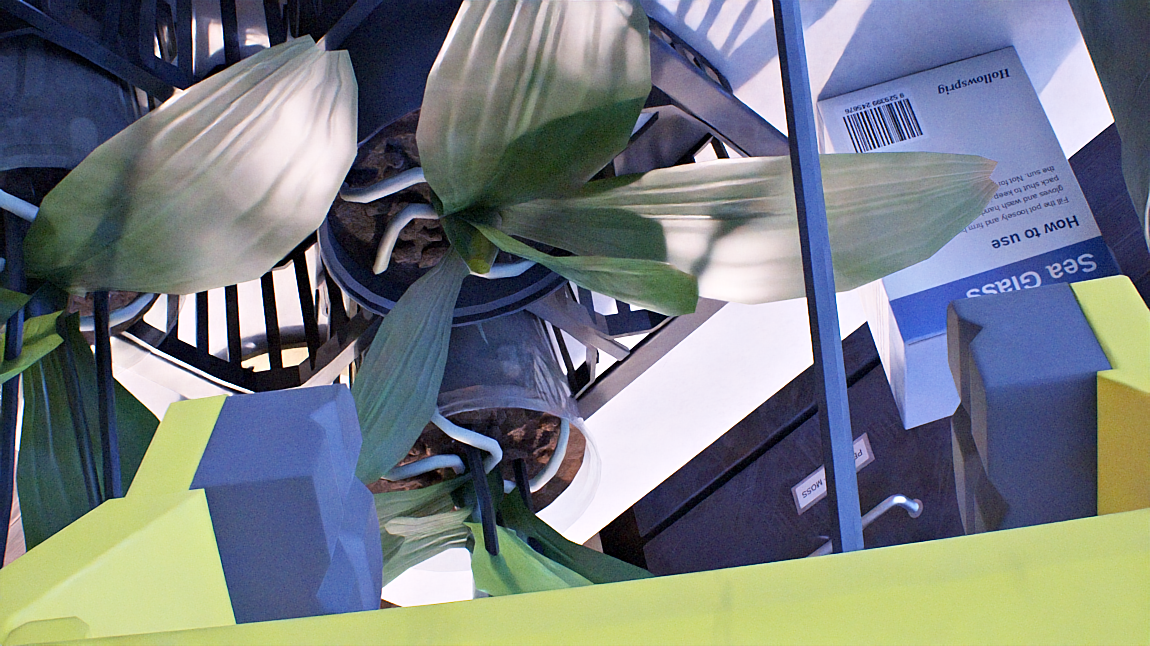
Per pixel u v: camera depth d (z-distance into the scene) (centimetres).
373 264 65.6
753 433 186.0
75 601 11.3
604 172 64.2
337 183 51.5
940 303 73.0
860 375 179.9
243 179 51.1
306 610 12.8
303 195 51.7
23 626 10.7
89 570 11.4
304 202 52.0
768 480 182.5
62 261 56.3
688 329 79.4
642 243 62.1
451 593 103.5
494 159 56.3
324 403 13.3
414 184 63.7
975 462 13.3
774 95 79.3
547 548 74.6
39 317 59.2
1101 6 67.8
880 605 8.2
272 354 77.5
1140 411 11.5
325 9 63.2
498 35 49.4
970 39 79.3
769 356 93.4
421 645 8.5
